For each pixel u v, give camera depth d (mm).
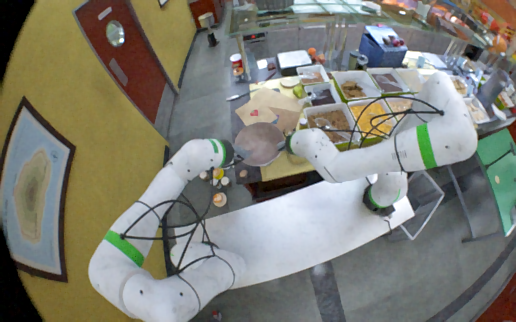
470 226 1388
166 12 1972
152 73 1865
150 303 181
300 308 1351
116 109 1152
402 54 1229
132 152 1363
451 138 339
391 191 675
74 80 587
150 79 1822
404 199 892
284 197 915
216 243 806
